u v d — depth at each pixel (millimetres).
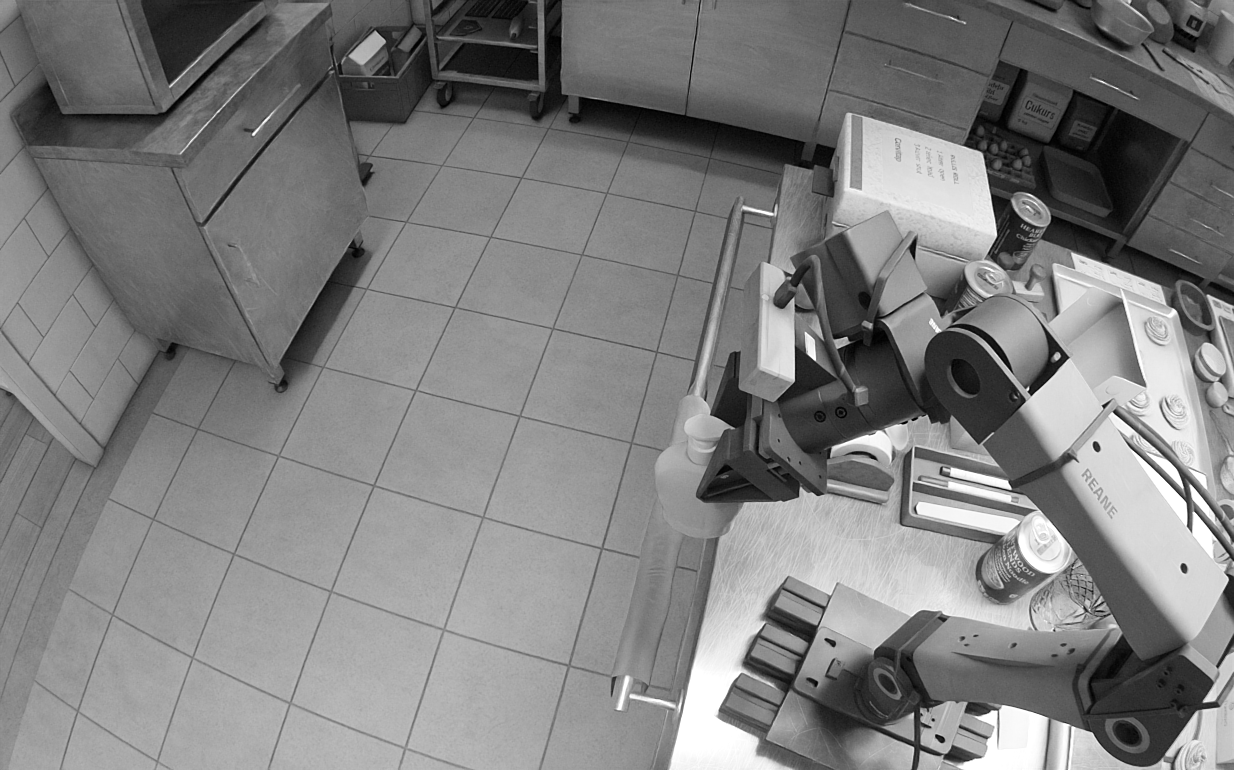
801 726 672
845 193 932
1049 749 683
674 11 2103
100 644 1490
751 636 768
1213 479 879
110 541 1647
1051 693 412
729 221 1150
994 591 777
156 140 1190
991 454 380
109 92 1173
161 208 1317
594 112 2670
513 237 2288
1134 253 2519
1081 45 1725
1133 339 764
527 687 1568
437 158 2489
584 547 1759
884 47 2013
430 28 2365
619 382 2017
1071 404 349
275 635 1575
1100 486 331
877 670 593
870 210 944
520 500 1815
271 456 1830
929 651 543
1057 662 420
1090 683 399
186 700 1454
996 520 844
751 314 452
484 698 1546
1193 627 289
